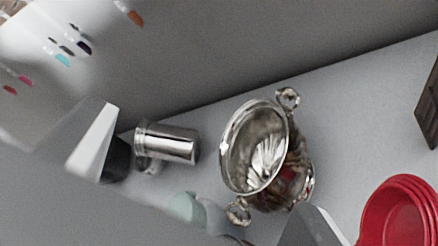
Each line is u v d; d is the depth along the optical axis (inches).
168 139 24.16
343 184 18.74
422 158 16.96
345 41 20.41
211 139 25.14
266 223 20.61
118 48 23.50
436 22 18.58
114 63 24.77
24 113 31.96
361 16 18.92
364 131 18.99
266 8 19.36
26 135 35.35
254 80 24.15
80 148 2.60
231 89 25.25
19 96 29.83
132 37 22.52
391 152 17.86
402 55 19.10
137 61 24.27
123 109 29.21
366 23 19.23
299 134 18.00
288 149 17.32
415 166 17.02
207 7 19.85
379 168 17.95
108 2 20.54
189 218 18.27
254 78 23.99
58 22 22.37
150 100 27.68
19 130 34.71
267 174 20.42
